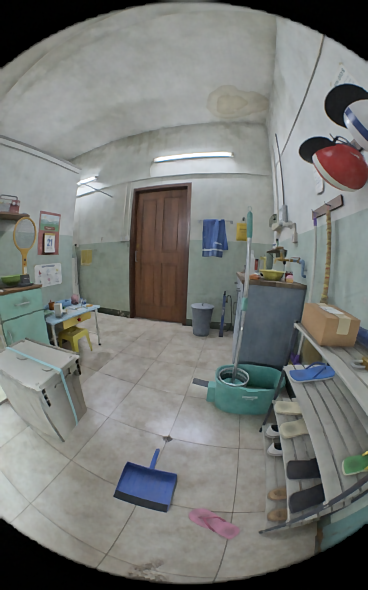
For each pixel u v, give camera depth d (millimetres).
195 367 1550
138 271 2737
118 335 2121
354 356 350
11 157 678
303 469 309
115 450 638
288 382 1165
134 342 1975
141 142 2267
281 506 259
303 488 236
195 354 1789
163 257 2606
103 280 2830
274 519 197
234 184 2114
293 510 158
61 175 1339
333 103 150
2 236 884
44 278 1428
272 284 1155
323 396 461
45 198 1243
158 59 672
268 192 2026
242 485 458
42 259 1377
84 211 2718
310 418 379
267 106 1348
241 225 2148
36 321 1006
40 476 297
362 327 431
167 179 2304
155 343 1994
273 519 199
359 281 517
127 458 603
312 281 937
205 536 193
